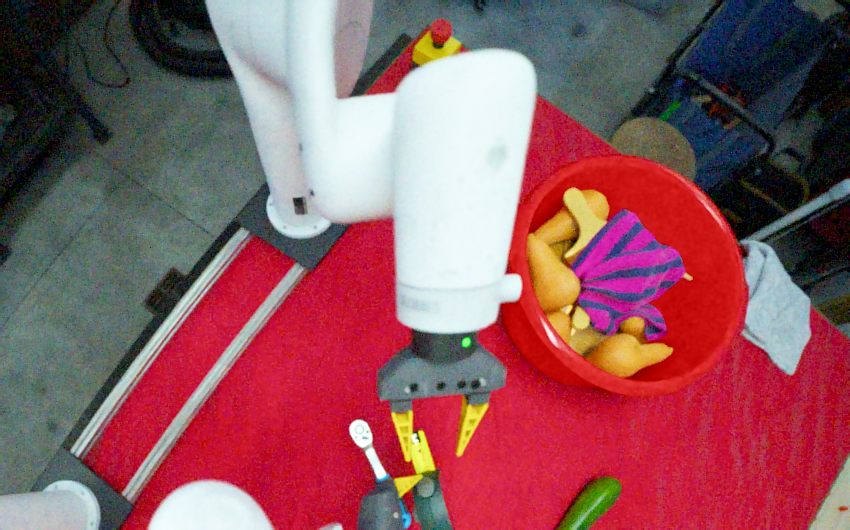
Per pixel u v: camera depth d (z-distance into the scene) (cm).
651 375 46.8
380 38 152.3
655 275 40.4
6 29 135.6
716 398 54.4
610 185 45.2
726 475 53.8
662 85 94.6
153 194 149.0
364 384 54.1
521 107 13.0
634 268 39.6
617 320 45.8
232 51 28.0
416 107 13.4
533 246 42.0
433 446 53.8
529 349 49.4
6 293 146.1
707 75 121.3
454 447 53.8
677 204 43.7
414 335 23.5
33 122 128.5
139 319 145.8
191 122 149.9
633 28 153.6
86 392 144.4
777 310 52.5
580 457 53.8
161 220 147.7
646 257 38.4
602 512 48.8
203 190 148.4
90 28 152.1
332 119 17.0
